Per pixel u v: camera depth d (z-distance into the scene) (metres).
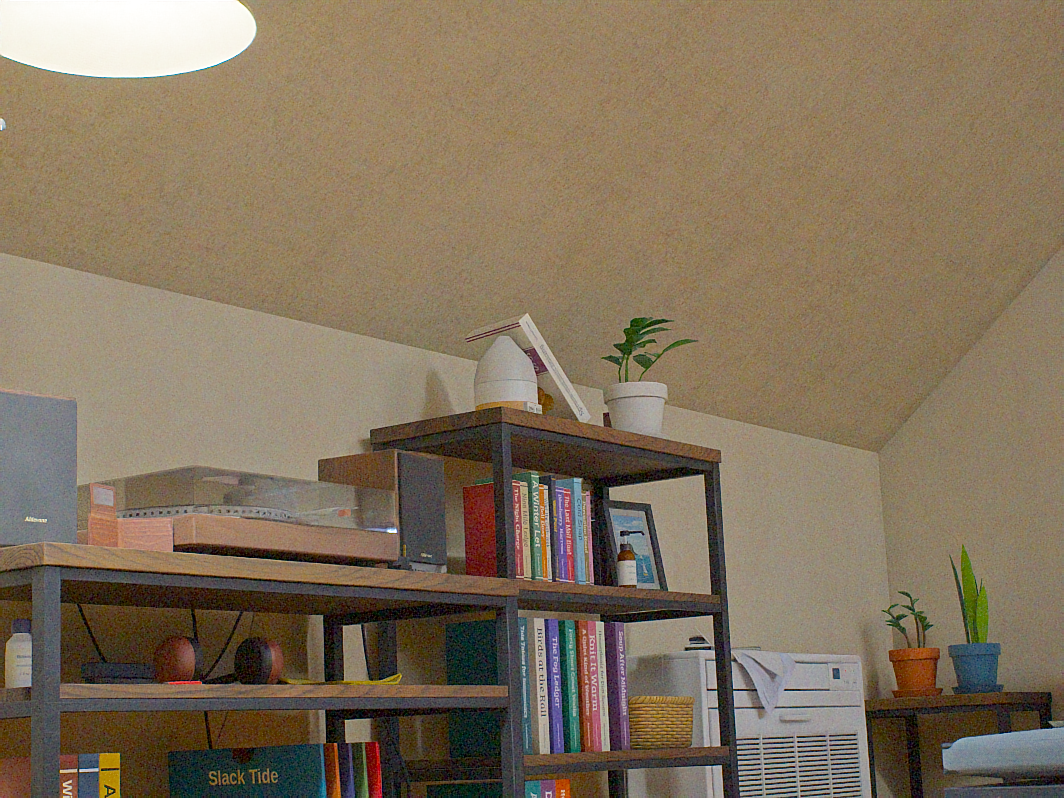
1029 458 4.956
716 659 3.759
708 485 3.820
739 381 4.465
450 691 2.848
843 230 4.251
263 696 2.525
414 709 3.079
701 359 4.287
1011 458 4.986
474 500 3.330
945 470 5.094
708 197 3.840
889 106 3.998
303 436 3.322
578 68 3.316
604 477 3.969
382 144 3.159
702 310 4.139
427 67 3.091
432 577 2.840
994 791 1.806
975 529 5.022
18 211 2.798
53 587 2.260
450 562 3.607
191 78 2.812
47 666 2.236
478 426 3.286
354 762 2.735
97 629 2.881
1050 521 4.901
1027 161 4.531
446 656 3.310
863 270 4.437
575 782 3.834
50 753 2.221
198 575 2.459
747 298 4.215
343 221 3.238
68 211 2.856
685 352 4.223
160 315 3.083
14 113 2.667
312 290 3.319
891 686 5.077
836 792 4.292
